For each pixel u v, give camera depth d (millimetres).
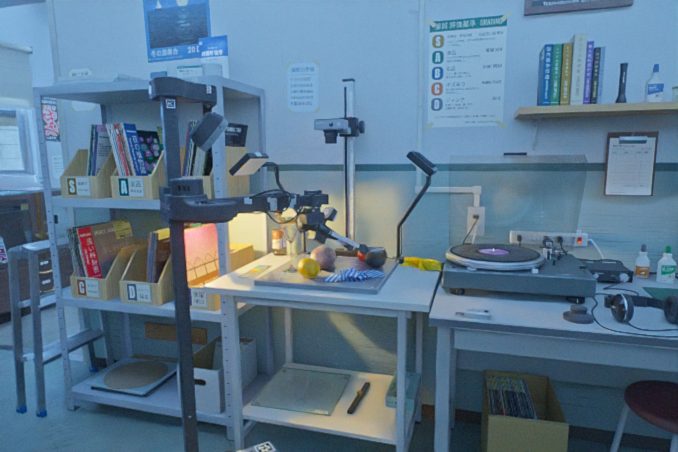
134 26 2231
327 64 1988
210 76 1707
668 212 1706
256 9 2042
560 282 1377
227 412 1918
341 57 1966
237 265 2043
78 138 2429
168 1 2157
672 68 1635
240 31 2079
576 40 1531
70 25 2336
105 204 1939
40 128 1974
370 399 1838
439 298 1458
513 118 1809
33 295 2064
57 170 4193
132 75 2276
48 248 2120
